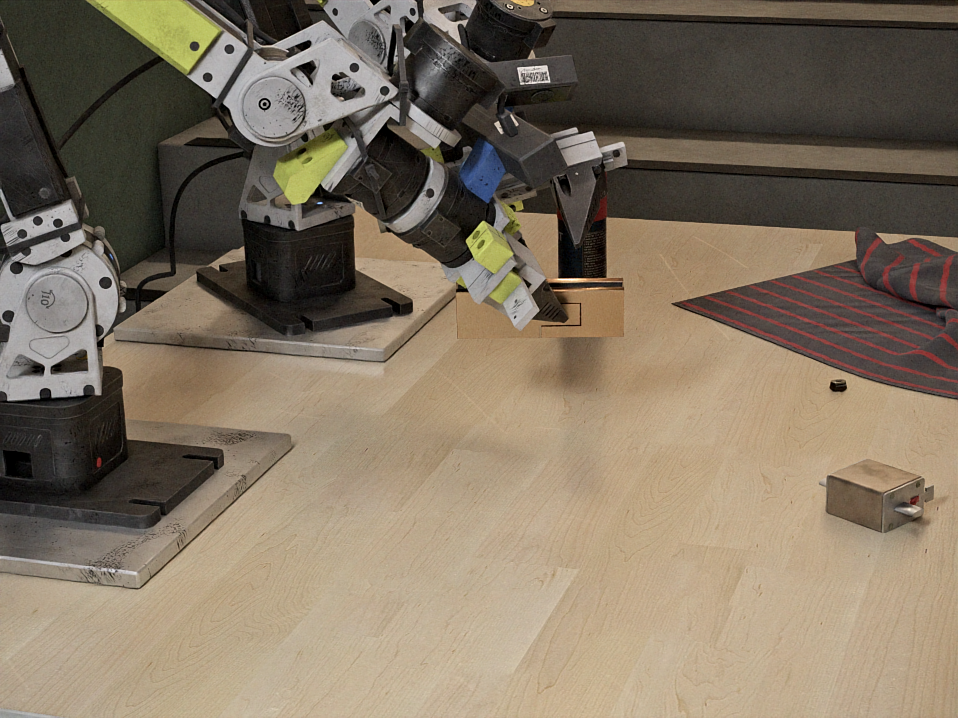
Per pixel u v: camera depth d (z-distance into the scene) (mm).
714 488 1466
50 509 1412
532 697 1182
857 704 1164
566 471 1504
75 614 1301
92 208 3156
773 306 1858
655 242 2072
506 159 1443
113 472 1466
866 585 1309
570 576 1334
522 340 1791
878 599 1290
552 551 1372
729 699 1173
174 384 1707
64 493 1432
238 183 3315
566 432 1578
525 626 1268
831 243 2051
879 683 1186
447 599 1307
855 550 1360
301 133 1387
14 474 1468
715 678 1198
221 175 3320
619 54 3332
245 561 1370
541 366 1725
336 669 1221
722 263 1995
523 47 1638
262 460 1510
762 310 1848
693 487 1469
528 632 1260
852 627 1254
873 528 1389
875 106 3226
